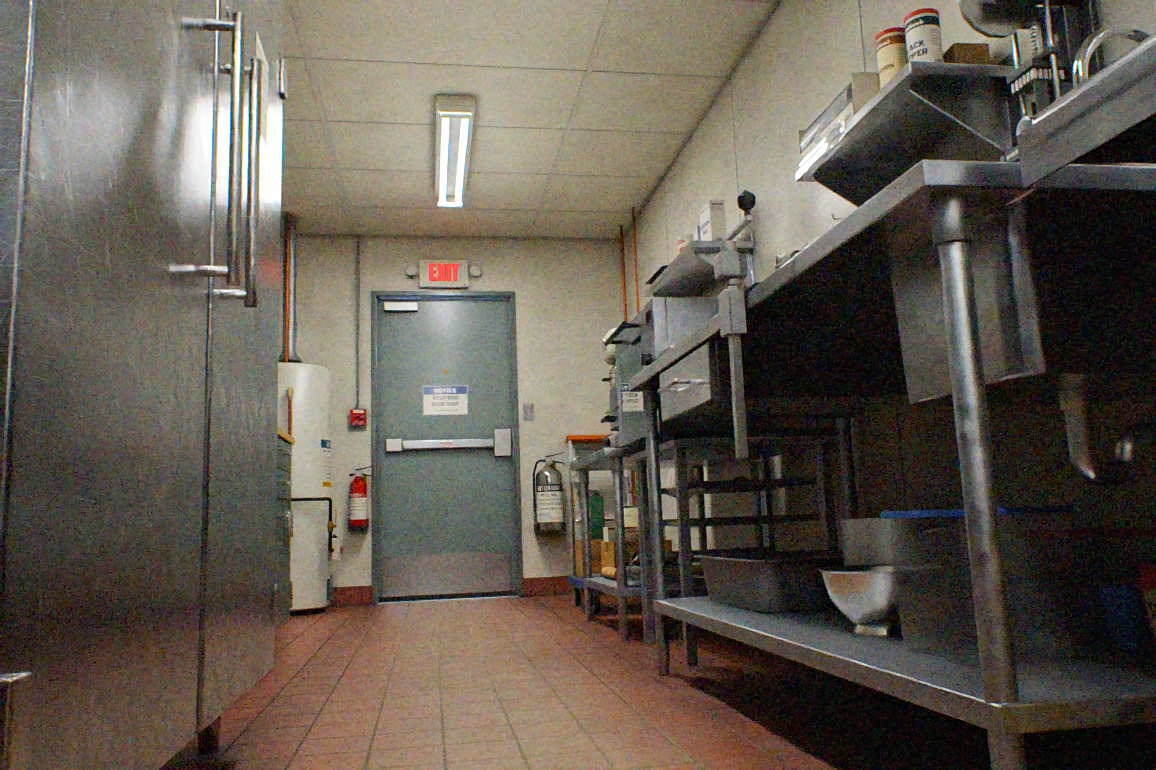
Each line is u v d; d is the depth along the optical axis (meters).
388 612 5.238
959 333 1.180
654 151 5.006
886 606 1.726
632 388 2.854
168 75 1.279
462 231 6.224
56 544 0.875
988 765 1.637
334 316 6.103
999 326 1.285
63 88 0.906
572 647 3.432
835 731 1.939
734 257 1.833
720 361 2.112
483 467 6.172
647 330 3.111
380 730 2.123
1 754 0.744
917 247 1.439
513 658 3.205
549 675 2.810
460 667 3.044
